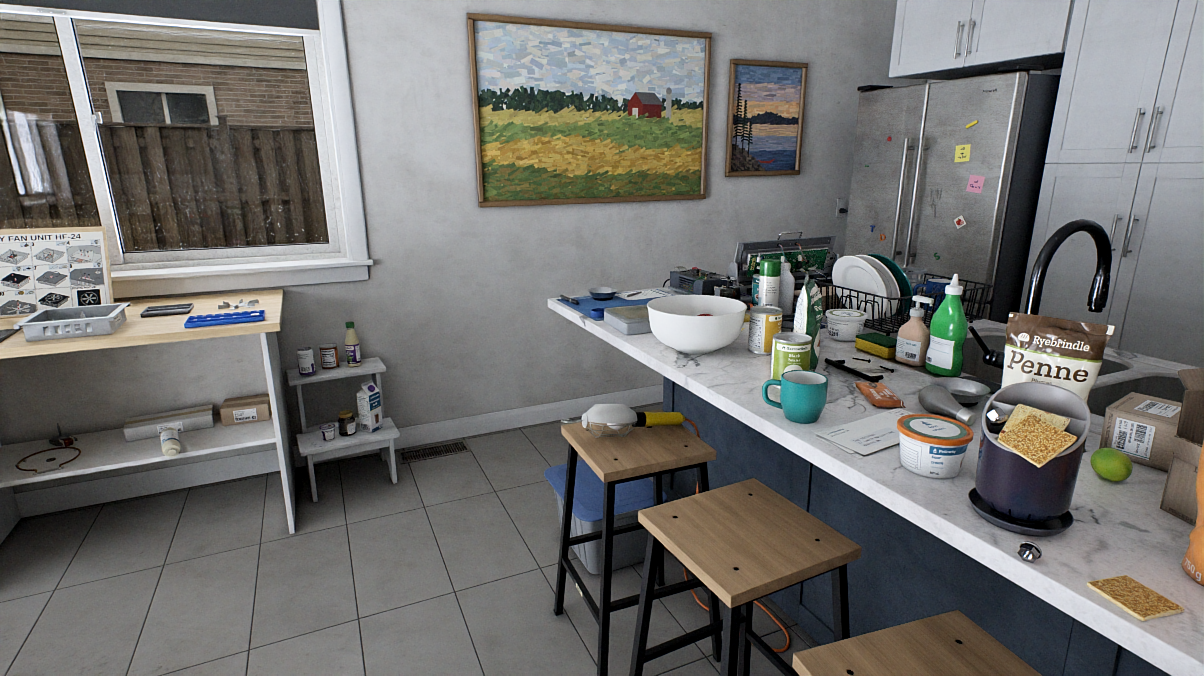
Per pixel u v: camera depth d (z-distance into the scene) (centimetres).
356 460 318.0
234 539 253.7
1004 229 306.4
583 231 344.9
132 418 273.8
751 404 135.9
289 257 299.0
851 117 400.3
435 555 241.6
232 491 290.1
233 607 215.6
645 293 246.2
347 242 298.2
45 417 267.7
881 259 193.4
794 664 104.1
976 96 303.8
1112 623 74.3
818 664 101.9
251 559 240.9
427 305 320.0
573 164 332.7
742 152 372.8
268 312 247.3
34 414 266.0
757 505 147.7
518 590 221.6
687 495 261.5
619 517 219.6
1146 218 269.0
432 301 320.6
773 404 128.7
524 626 204.8
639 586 223.2
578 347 360.1
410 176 302.6
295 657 193.7
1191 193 255.8
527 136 319.6
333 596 219.9
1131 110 270.3
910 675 99.9
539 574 230.0
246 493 288.2
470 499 280.6
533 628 203.9
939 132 322.7
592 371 367.4
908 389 144.1
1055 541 87.8
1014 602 138.4
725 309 181.8
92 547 250.3
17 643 202.3
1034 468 85.9
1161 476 105.3
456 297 325.0
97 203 266.7
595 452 174.6
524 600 216.7
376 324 312.1
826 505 187.3
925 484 102.7
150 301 267.5
